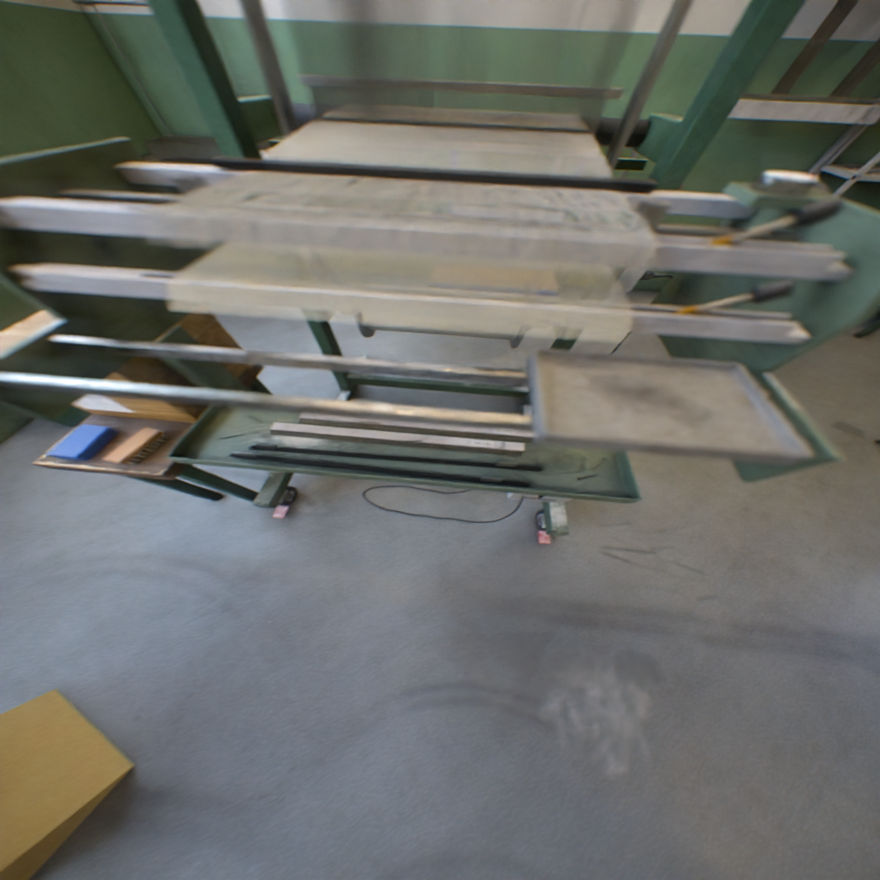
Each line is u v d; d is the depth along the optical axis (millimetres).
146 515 1102
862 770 741
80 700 784
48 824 581
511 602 954
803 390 1644
